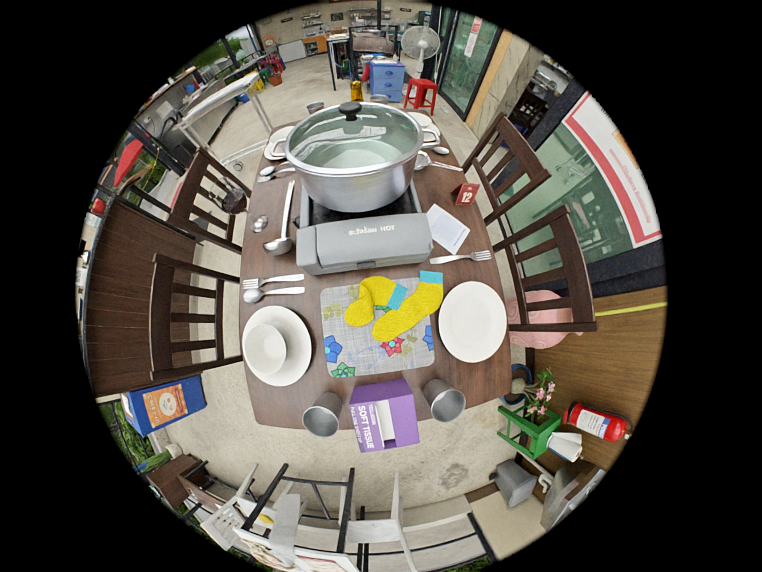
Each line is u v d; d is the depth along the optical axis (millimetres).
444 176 442
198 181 402
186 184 349
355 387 353
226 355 1080
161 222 782
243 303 388
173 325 846
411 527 628
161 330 296
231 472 877
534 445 561
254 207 433
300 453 963
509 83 573
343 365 364
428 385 342
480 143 568
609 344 361
